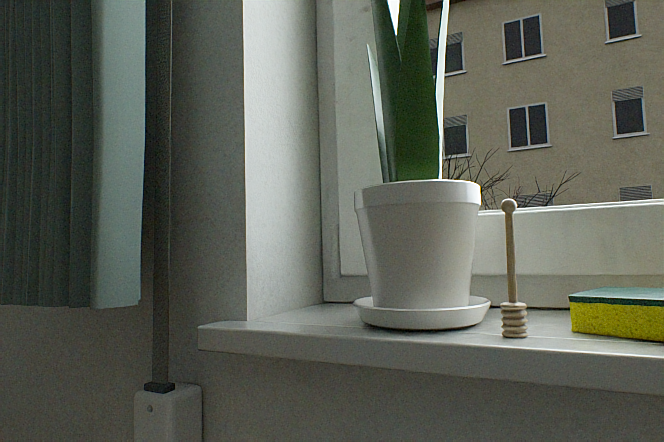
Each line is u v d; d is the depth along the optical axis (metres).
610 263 0.447
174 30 0.544
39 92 0.430
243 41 0.493
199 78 0.521
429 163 0.405
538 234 0.479
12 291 0.429
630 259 0.440
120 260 0.383
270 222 0.519
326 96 0.635
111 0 0.401
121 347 0.556
